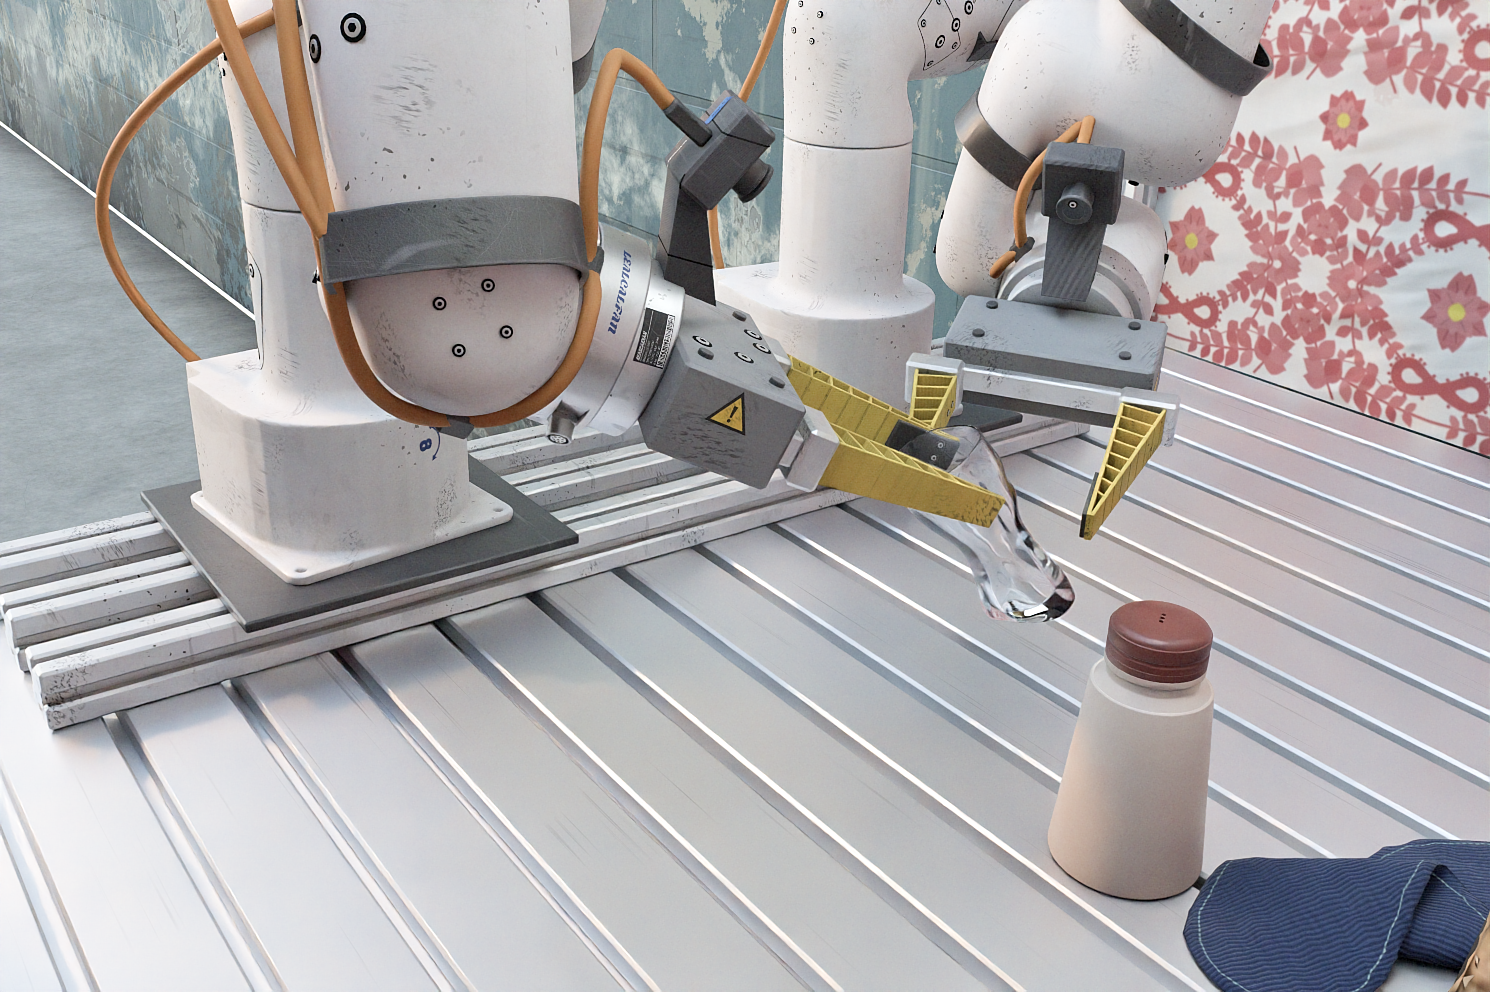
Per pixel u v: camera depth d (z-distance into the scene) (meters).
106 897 0.549
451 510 0.758
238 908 0.547
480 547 0.748
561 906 0.570
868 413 0.607
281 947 0.527
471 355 0.444
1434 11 0.965
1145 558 0.840
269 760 0.633
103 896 0.550
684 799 0.616
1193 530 0.889
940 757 0.650
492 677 0.720
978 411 0.951
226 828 0.589
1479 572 0.835
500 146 0.428
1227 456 0.989
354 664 0.721
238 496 0.735
